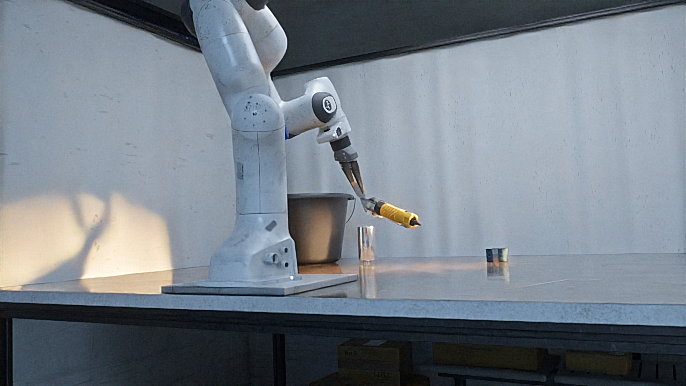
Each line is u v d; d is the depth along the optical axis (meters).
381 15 2.991
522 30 2.123
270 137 1.161
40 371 2.215
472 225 2.197
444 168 2.252
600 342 0.798
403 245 2.327
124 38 1.908
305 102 1.574
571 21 2.046
